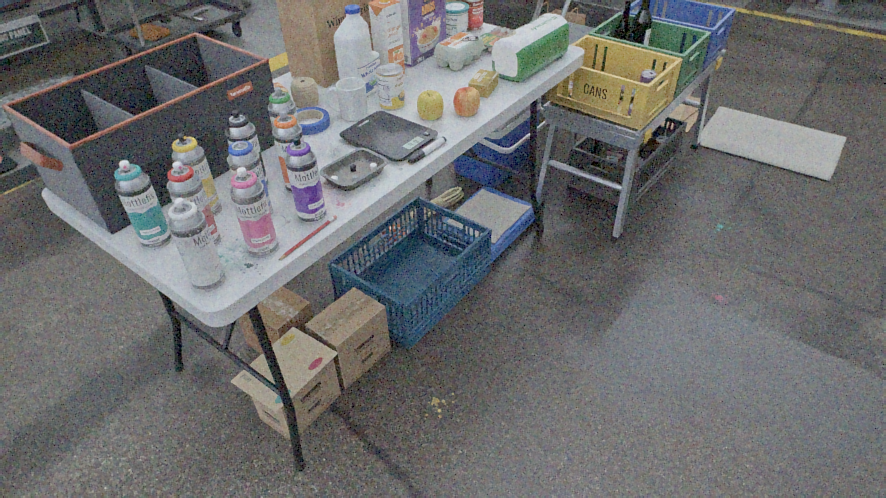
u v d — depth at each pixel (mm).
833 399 1833
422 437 1770
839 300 2140
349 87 1702
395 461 1715
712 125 3064
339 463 1715
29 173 2879
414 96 1798
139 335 2099
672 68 2103
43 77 3706
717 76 3492
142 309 2193
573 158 2597
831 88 3345
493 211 2464
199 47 1642
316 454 1738
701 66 2406
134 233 1338
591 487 1642
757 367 1930
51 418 1852
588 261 2327
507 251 2383
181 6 4118
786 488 1626
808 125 3052
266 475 1692
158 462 1731
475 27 2154
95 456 1750
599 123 2174
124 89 1529
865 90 3318
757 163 2806
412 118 1698
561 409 1831
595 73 2092
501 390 1888
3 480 1701
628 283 2231
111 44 4076
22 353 2050
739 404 1828
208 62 1655
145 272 1254
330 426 1806
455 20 2034
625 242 2406
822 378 1892
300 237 1313
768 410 1810
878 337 2010
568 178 2673
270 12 4466
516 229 2414
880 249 2337
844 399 1832
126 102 1545
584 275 2269
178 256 1276
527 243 2417
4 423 1843
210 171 1478
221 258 1267
